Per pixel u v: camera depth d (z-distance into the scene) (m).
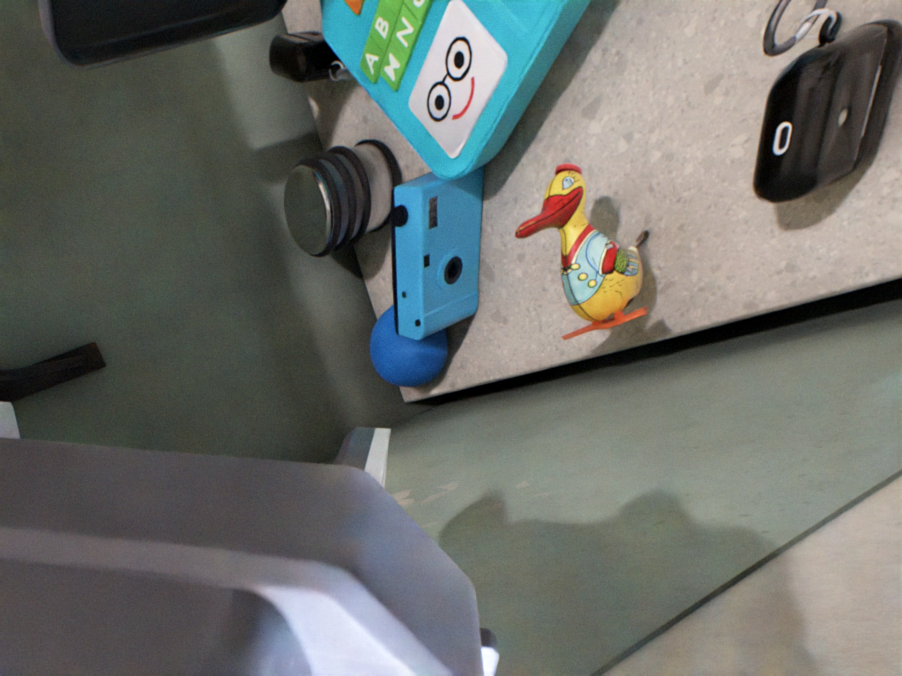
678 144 0.399
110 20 0.448
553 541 0.263
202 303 0.617
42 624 0.055
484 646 0.078
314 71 0.557
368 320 0.687
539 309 0.517
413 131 0.485
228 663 0.050
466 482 0.392
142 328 0.597
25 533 0.063
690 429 0.323
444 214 0.504
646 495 0.270
